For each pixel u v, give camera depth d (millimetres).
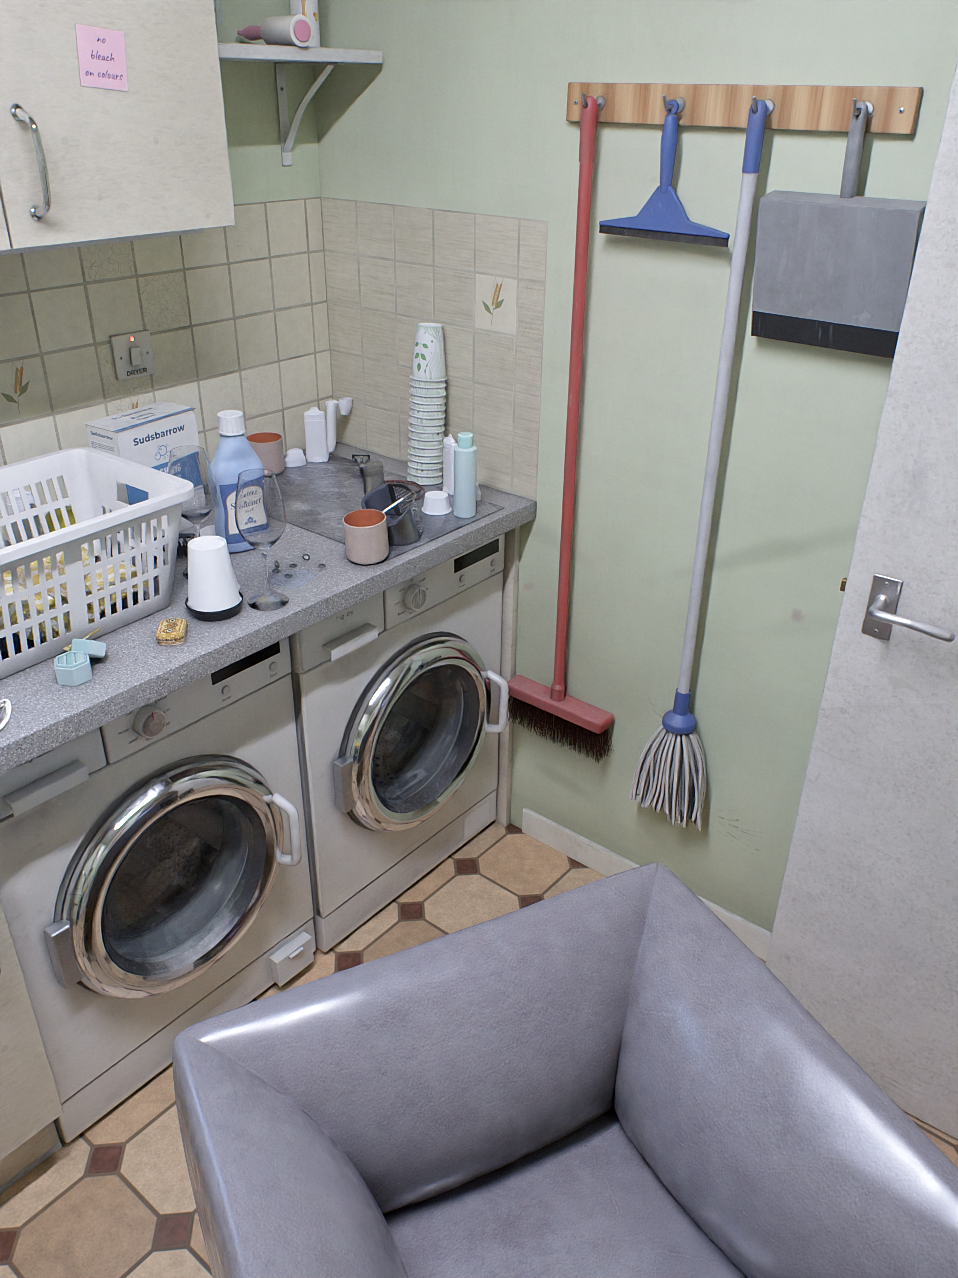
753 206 1622
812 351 1649
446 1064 1192
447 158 1962
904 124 1428
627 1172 1267
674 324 1788
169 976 1789
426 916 2310
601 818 2382
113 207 1523
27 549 1393
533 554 2206
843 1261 1027
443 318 2118
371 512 1863
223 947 1873
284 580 1784
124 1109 1868
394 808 2153
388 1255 1030
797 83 1513
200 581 1612
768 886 2133
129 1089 1869
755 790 2060
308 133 2133
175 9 1499
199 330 2079
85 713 1418
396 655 2055
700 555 1867
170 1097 1891
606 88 1687
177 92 1543
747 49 1540
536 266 1924
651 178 1714
